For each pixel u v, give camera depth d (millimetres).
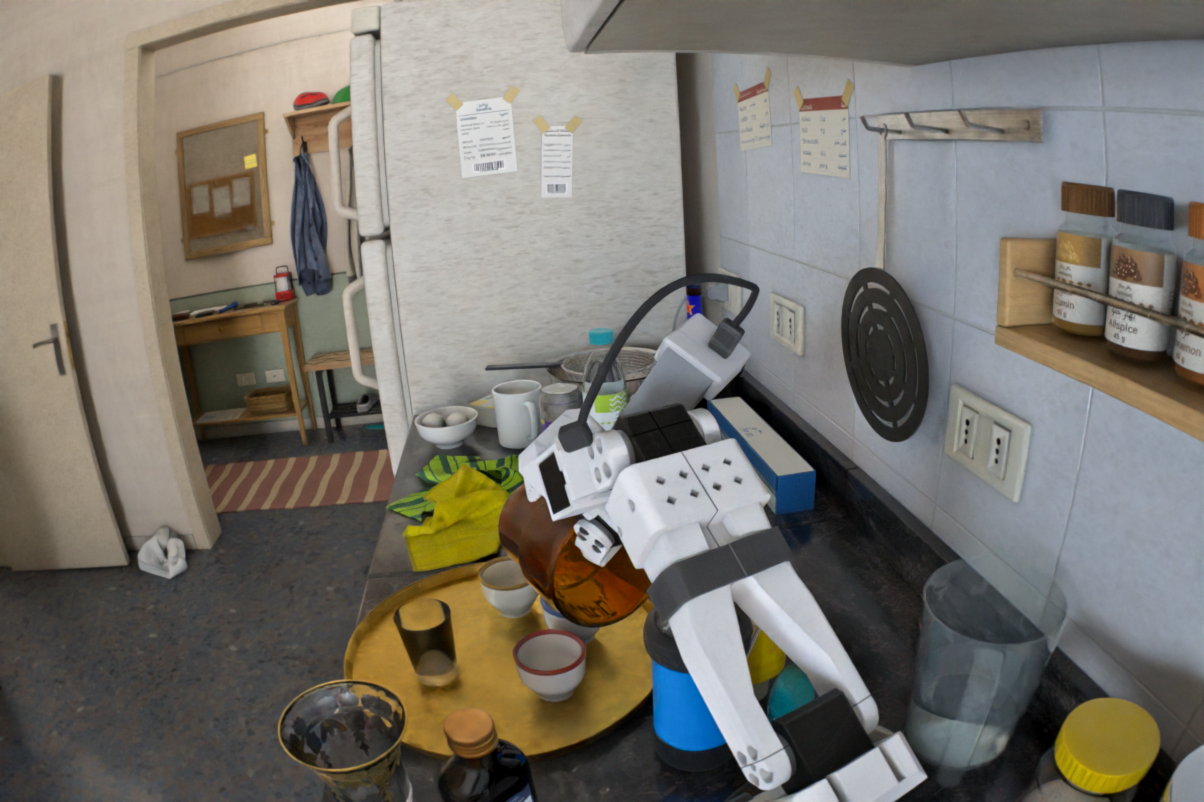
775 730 224
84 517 2217
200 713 1591
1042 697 477
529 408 1116
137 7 1839
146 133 2072
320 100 3237
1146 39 313
